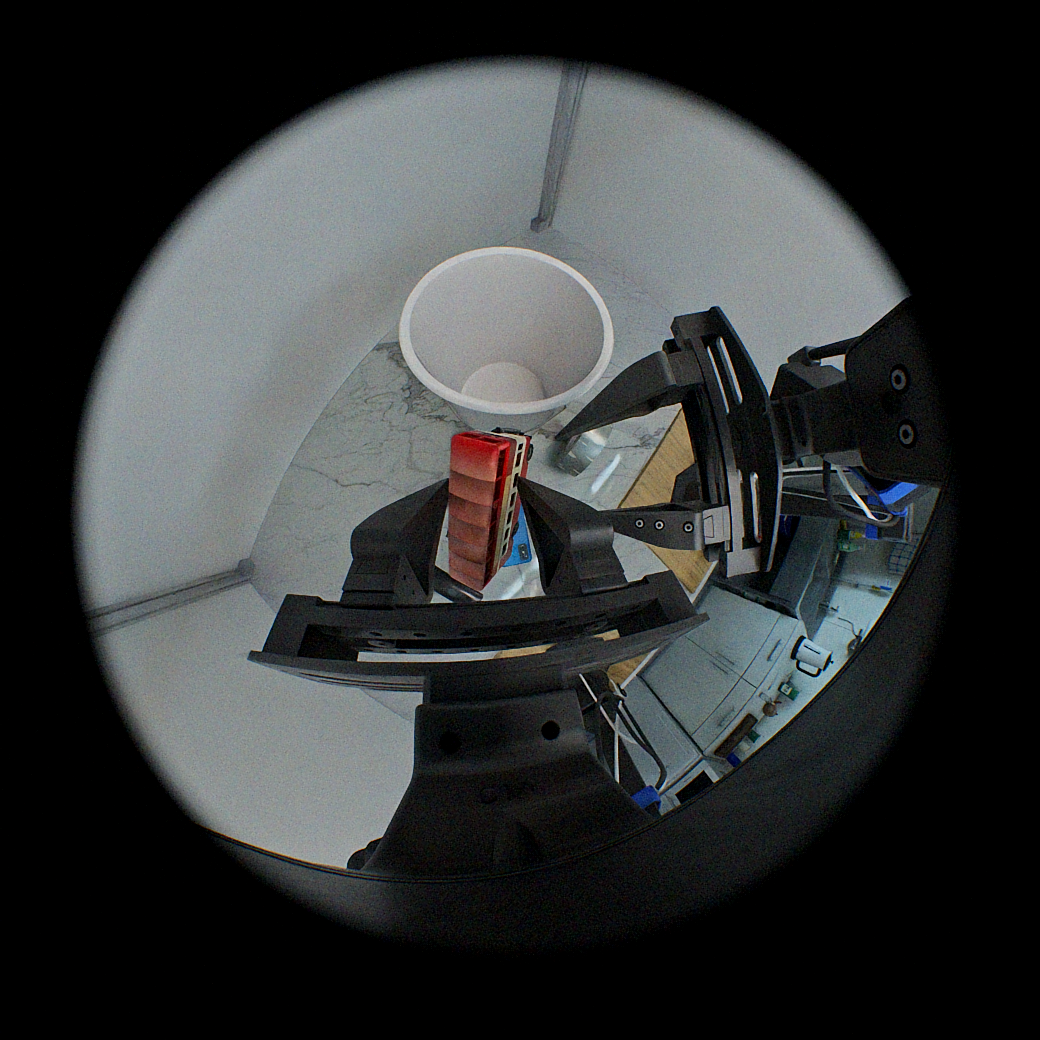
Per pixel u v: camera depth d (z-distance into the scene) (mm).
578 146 197
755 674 826
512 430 142
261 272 131
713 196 167
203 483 221
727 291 326
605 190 279
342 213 151
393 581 62
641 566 522
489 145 165
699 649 1285
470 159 180
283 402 314
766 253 191
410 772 346
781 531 1254
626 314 490
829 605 747
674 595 68
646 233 332
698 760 717
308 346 286
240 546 371
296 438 400
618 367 493
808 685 650
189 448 172
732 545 90
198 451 190
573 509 91
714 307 69
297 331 247
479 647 74
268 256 123
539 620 60
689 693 1107
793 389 64
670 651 1490
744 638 1038
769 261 199
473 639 75
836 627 676
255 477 340
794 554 965
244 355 189
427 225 267
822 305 175
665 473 501
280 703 274
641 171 198
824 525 828
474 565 141
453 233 322
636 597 67
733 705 813
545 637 78
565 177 285
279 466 394
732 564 90
